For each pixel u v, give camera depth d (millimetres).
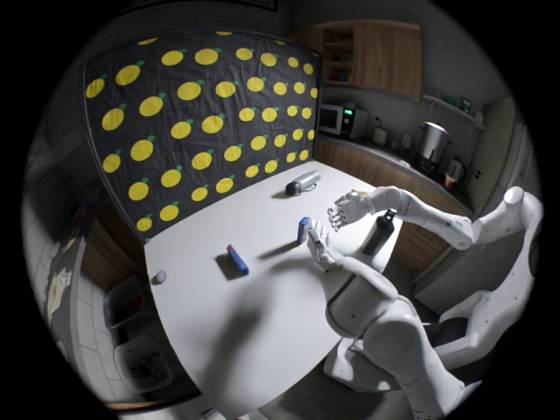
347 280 194
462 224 251
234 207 692
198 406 162
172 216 575
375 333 119
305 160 1066
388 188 393
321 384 520
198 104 418
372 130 1290
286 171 970
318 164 1072
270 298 388
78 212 417
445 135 508
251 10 579
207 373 200
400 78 590
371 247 458
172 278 404
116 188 326
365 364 396
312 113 854
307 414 328
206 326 306
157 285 372
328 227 597
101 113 153
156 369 399
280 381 206
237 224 609
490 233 133
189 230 576
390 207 397
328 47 841
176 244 516
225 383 187
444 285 598
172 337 255
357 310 152
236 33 288
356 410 280
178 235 552
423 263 914
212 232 573
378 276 174
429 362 60
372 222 615
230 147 626
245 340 291
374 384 290
